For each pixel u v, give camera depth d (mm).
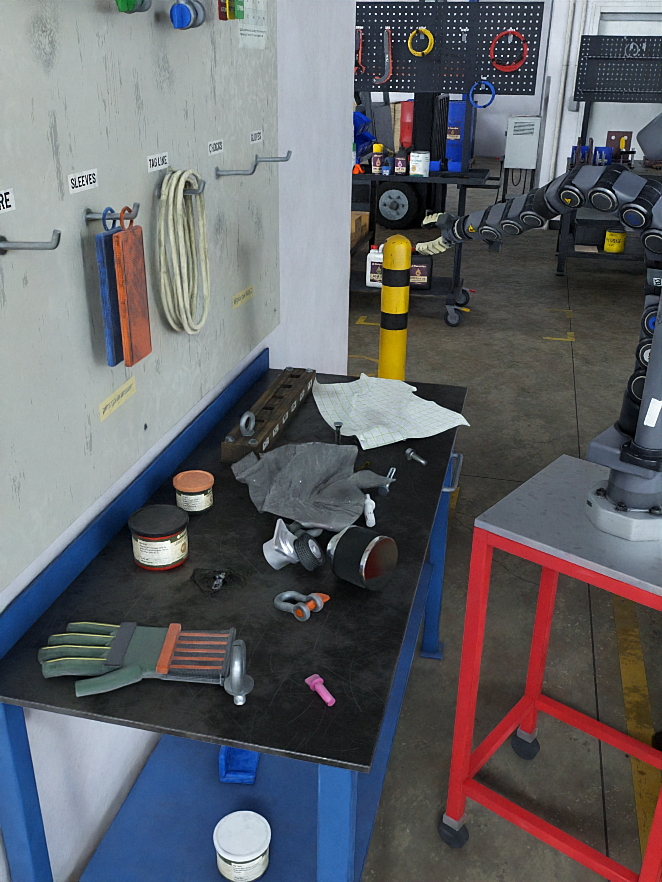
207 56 1605
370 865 1884
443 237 1644
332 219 2939
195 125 1586
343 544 1351
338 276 3131
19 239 1081
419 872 1870
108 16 1235
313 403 2112
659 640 2632
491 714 2324
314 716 1109
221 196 1756
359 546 1335
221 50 1670
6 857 1300
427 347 5278
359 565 1325
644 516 1506
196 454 1833
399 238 3349
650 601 1404
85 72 1190
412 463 1806
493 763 2162
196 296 1575
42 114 1100
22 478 1147
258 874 1480
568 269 7308
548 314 6001
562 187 1355
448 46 5250
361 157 6446
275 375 2294
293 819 1607
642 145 1240
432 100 8515
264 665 1200
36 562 1291
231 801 1644
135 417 1471
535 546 1514
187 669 1166
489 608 2774
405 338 3521
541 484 1714
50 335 1177
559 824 1992
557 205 1397
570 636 2644
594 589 2881
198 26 1427
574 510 1617
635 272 7237
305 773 1711
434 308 6106
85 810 1550
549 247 8159
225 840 1475
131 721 1097
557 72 8421
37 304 1137
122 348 1304
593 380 4771
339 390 2192
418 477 1746
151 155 1419
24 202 1082
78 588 1367
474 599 1645
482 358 5097
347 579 1360
